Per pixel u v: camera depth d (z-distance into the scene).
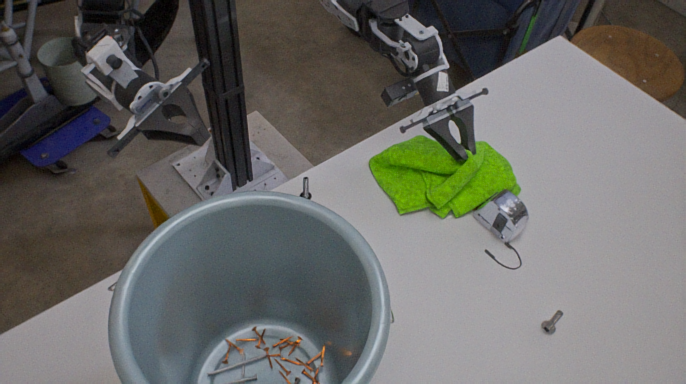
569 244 0.986
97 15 0.940
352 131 2.200
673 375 0.853
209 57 1.089
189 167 1.425
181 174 1.410
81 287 1.739
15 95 2.086
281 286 0.799
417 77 0.944
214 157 1.364
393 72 2.422
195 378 0.804
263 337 0.849
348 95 2.320
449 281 0.929
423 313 0.891
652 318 0.909
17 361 0.810
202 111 2.218
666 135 1.163
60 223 1.873
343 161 1.071
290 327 0.861
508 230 0.952
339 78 2.379
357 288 0.664
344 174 1.052
